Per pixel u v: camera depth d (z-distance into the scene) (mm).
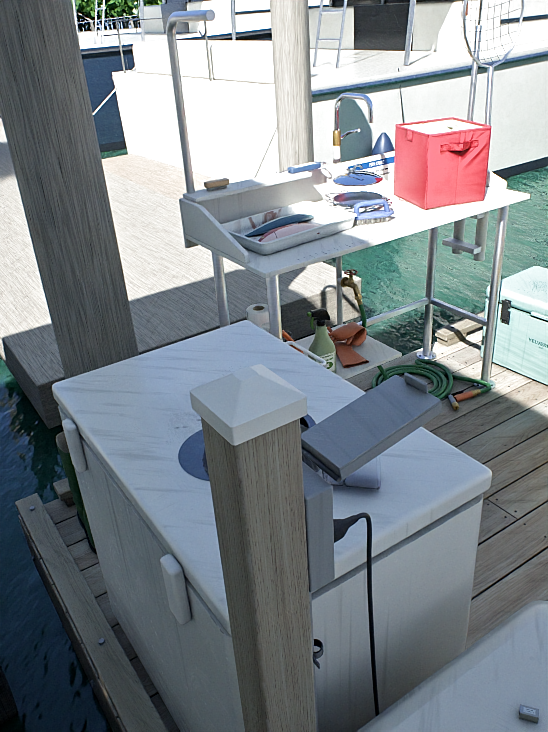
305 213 2597
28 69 2043
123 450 1373
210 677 1196
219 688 1165
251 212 2617
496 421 2851
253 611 856
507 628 1199
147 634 1613
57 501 2568
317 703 1207
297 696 984
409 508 1164
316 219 2528
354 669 1235
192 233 2432
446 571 1288
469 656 1157
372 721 1089
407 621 1277
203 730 1409
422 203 2556
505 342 3164
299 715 1008
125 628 1892
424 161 2477
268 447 751
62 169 2200
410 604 1259
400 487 1215
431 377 3171
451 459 1278
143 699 1721
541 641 1166
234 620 939
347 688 1247
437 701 1085
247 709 1034
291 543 840
